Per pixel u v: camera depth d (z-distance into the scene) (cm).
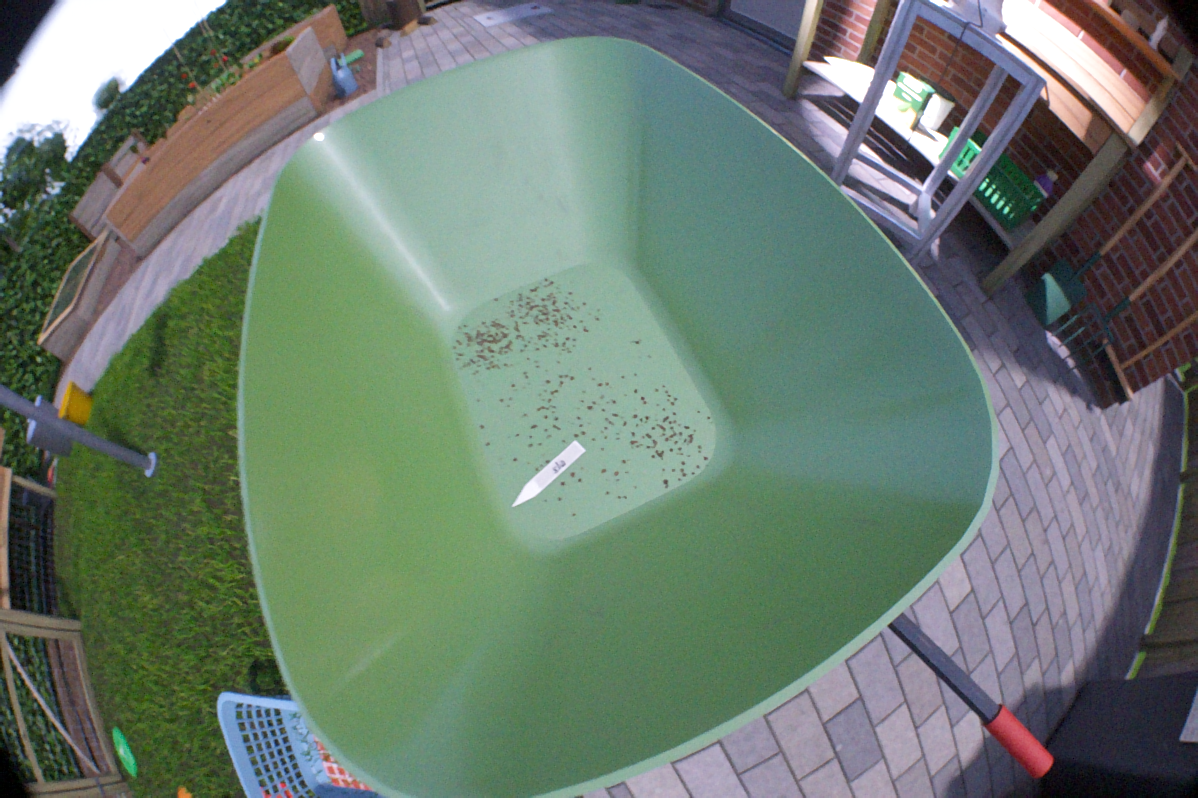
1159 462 71.2
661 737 17.6
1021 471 78.4
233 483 81.7
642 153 50.9
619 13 196.3
